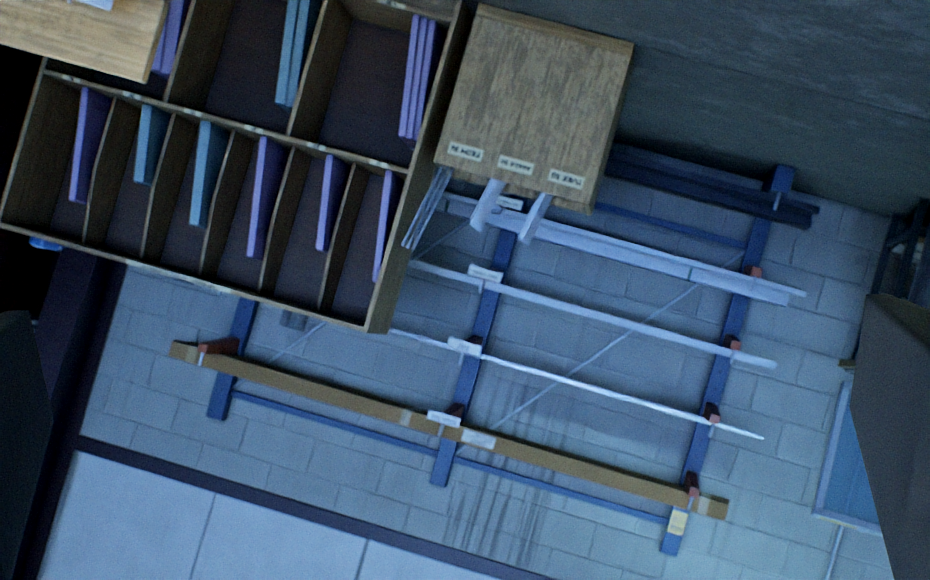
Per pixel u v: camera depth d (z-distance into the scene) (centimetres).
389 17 570.2
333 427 813.9
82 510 843.8
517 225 784.3
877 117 546.9
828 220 791.2
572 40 540.5
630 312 799.9
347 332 815.8
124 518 841.0
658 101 643.5
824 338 788.8
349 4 566.9
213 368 776.4
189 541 834.9
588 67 539.4
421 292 811.9
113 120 575.0
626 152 804.1
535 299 749.2
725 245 796.2
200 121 573.9
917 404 9.2
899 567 9.7
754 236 784.3
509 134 541.3
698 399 794.3
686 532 792.0
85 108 563.9
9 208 562.7
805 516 786.0
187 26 555.4
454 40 551.2
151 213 573.7
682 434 794.3
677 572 791.6
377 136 592.2
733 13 454.7
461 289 810.1
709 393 783.3
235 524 833.6
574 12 516.1
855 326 787.4
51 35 174.9
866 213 789.3
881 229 788.2
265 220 565.5
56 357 774.4
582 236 760.9
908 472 9.4
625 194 802.8
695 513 792.0
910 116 529.3
